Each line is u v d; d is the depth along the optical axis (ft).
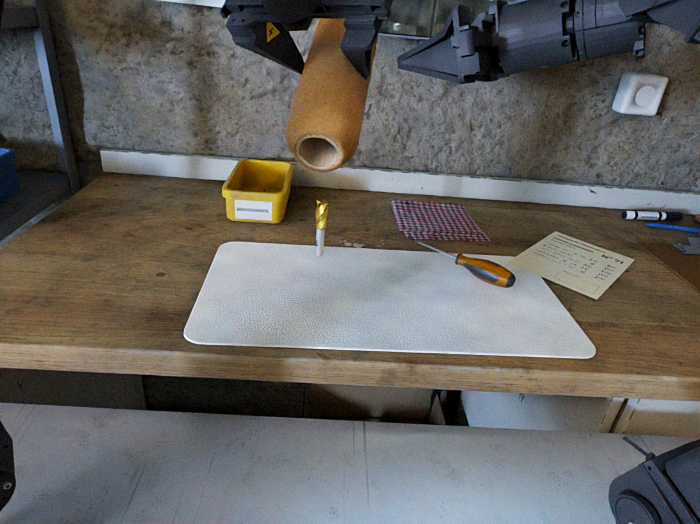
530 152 3.509
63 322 1.922
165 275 2.294
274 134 3.436
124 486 1.571
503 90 3.307
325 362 1.857
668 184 3.649
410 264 2.575
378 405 4.464
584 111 3.373
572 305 2.360
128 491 1.557
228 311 2.063
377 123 3.407
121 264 2.350
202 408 4.638
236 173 3.109
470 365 1.896
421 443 1.828
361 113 1.590
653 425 2.192
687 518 1.137
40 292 2.089
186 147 3.440
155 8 3.051
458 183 3.529
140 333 1.901
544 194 3.583
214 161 3.416
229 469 1.660
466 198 3.586
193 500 1.548
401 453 1.779
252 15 1.508
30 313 1.955
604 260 2.831
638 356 2.037
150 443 1.726
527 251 2.835
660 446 1.911
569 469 1.777
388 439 1.831
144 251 2.482
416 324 2.093
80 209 2.864
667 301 2.472
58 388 2.911
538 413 2.908
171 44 3.145
